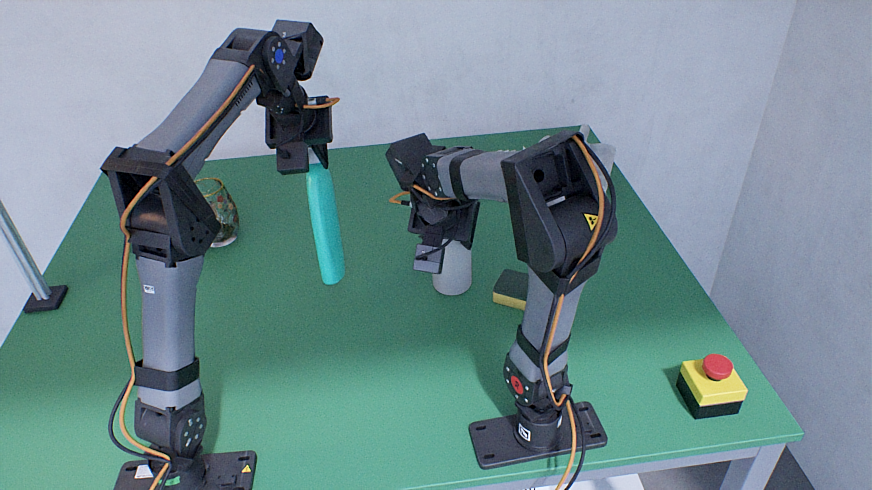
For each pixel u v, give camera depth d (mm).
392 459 891
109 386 1016
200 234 735
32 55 1487
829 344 1644
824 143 1585
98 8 1442
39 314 1160
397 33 1560
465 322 1103
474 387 988
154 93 1577
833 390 1646
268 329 1107
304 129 956
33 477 888
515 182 643
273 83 841
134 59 1521
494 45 1608
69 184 1698
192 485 840
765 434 900
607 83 1709
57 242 1803
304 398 983
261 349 1069
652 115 1785
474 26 1572
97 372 1041
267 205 1423
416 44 1582
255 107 1631
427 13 1539
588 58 1659
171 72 1551
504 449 885
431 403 966
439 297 1157
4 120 1572
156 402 774
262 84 803
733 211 2035
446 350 1052
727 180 1956
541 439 867
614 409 945
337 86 1623
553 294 691
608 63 1674
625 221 1324
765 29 1669
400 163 918
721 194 1987
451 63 1623
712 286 2228
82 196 1725
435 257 968
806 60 1619
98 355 1072
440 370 1018
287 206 1416
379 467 881
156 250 735
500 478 867
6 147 1615
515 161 636
